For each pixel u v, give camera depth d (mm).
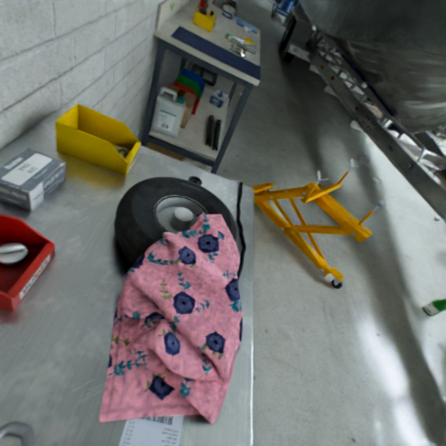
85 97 975
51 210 583
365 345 1833
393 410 1611
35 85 695
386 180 3832
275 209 2476
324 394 1517
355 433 1450
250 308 597
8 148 652
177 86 2441
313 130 4135
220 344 470
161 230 542
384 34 3132
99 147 682
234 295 519
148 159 808
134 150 746
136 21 1256
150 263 494
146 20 1394
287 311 1780
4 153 639
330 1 4232
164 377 445
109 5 957
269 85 4779
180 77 2573
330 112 5014
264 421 1325
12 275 474
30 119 716
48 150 691
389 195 3540
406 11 2897
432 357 1980
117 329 472
